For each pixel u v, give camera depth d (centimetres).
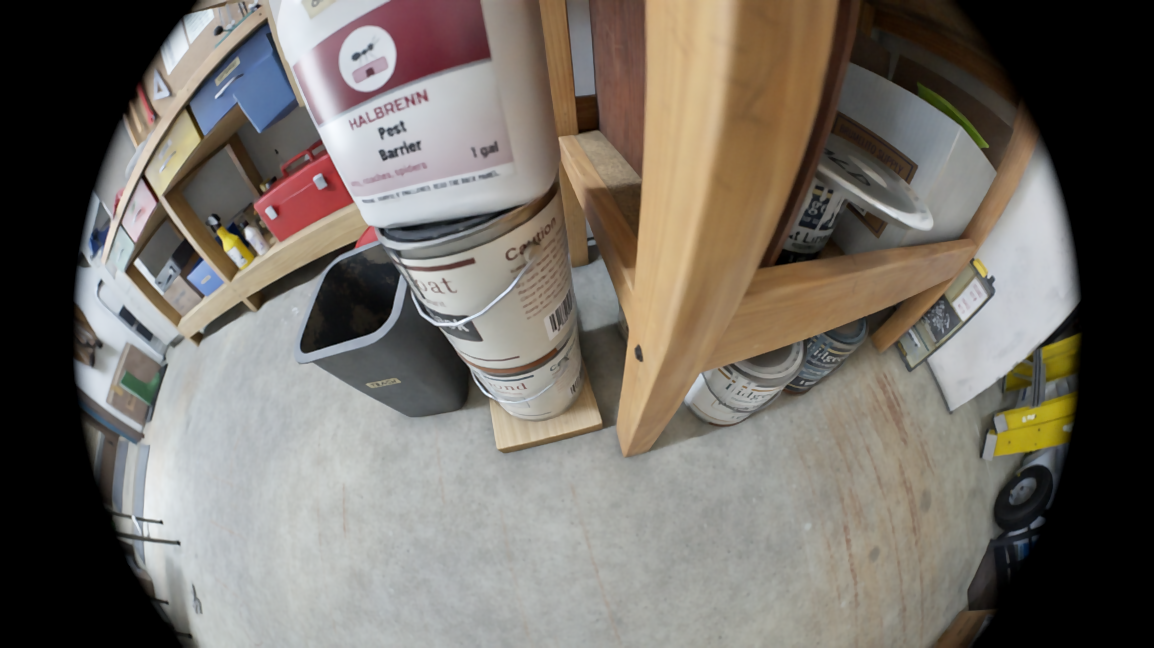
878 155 16.6
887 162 15.9
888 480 35.7
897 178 13.3
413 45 8.7
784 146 7.4
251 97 21.8
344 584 33.7
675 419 51.3
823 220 17.2
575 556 39.6
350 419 54.8
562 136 45.7
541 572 38.2
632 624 31.9
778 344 22.8
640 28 19.9
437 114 12.3
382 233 20.4
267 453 48.9
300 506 42.2
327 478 46.7
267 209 58.9
